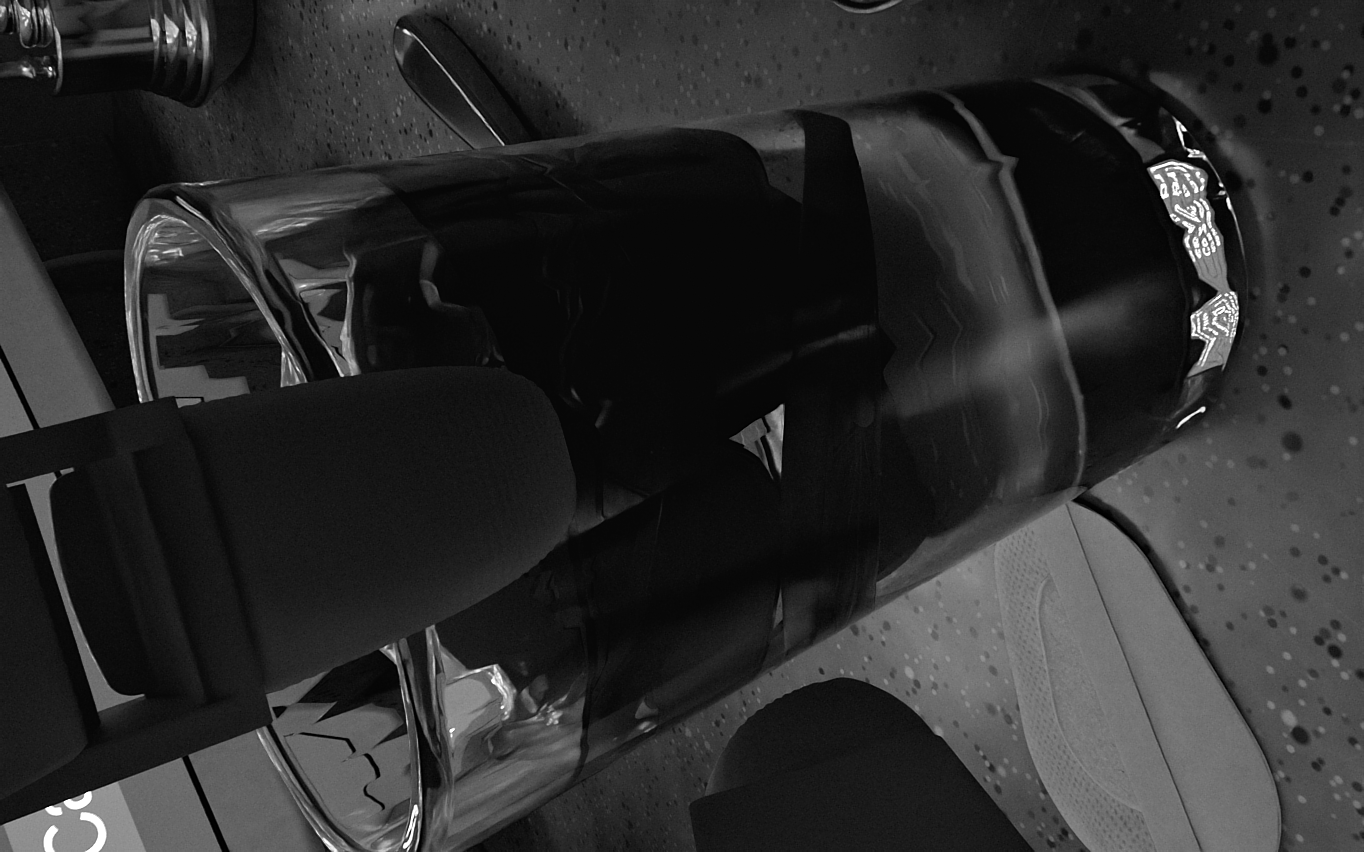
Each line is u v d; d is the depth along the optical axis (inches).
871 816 2.61
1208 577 9.46
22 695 3.63
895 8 9.35
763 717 3.66
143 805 17.04
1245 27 8.12
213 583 4.15
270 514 4.16
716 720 15.75
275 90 21.36
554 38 14.31
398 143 18.26
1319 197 8.05
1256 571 9.14
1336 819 9.24
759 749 3.37
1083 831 11.19
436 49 15.57
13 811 3.92
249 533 4.13
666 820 17.60
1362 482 8.35
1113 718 10.40
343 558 4.27
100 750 4.01
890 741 3.02
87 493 4.45
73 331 20.64
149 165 28.46
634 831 18.51
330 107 19.79
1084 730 10.74
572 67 14.19
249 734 17.89
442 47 15.63
